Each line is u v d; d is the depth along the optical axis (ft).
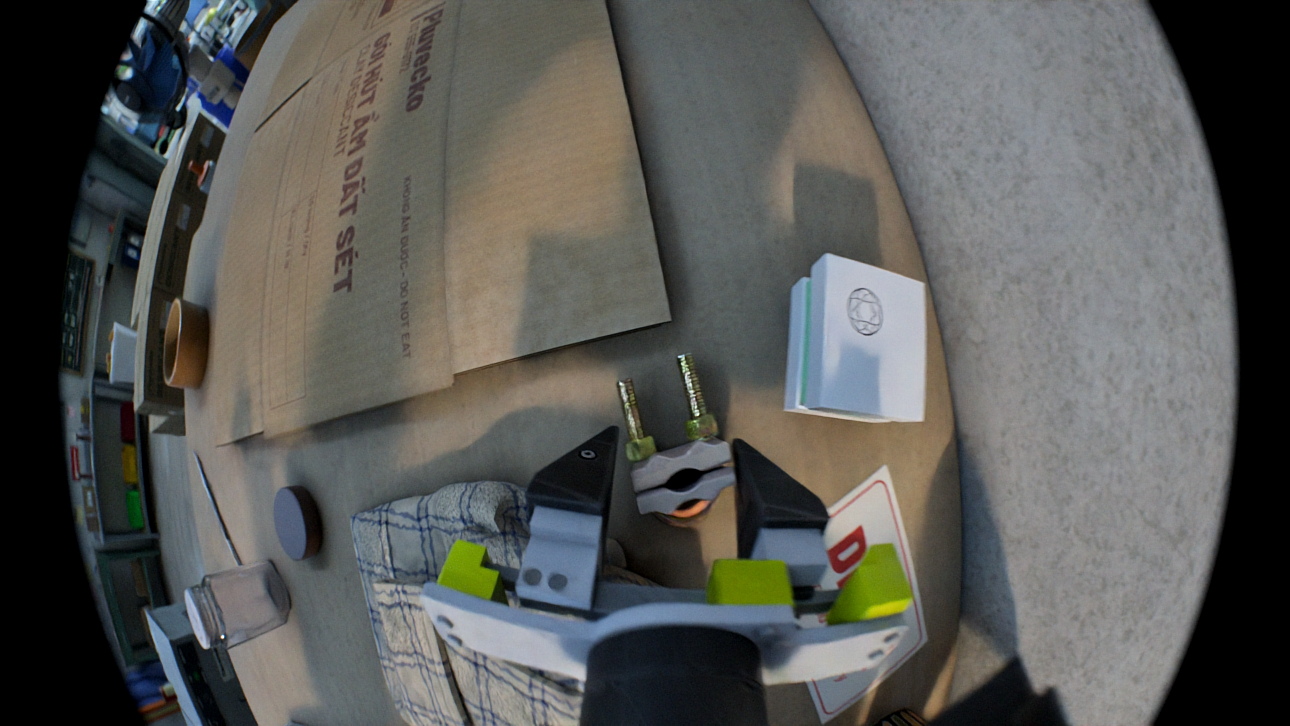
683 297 0.687
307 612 0.608
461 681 0.470
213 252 0.730
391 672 0.586
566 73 0.684
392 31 0.725
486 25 0.709
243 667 0.556
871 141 0.729
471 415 0.666
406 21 0.727
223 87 1.156
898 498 0.644
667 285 0.690
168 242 1.779
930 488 0.645
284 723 0.541
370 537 0.595
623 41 0.758
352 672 0.594
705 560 0.638
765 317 0.683
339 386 0.613
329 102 0.703
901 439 0.657
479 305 0.628
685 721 0.222
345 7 0.792
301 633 0.599
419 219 0.648
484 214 0.647
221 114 2.924
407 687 0.492
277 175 0.682
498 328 0.624
